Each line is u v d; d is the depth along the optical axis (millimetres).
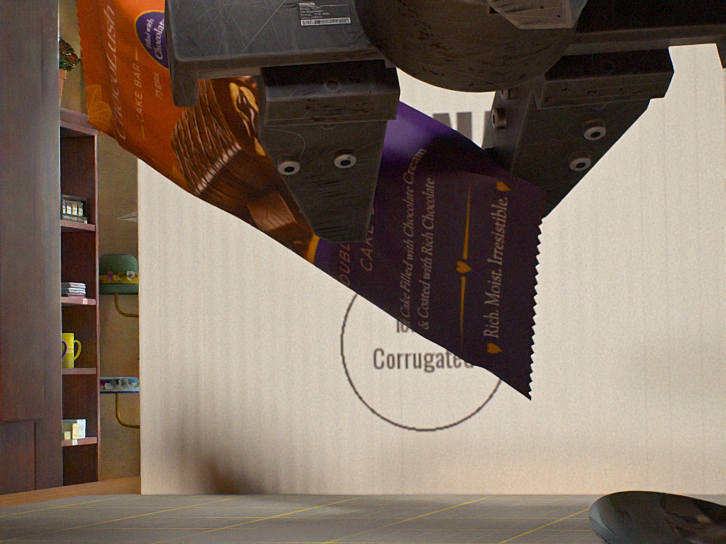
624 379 850
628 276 851
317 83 535
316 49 527
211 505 791
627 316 851
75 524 701
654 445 846
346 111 541
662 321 847
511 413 862
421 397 872
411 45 516
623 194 853
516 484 860
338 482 880
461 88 524
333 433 881
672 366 845
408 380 874
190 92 534
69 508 787
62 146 8202
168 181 906
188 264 901
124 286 8318
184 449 898
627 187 853
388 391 876
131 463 8682
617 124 578
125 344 8712
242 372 893
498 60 514
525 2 394
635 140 853
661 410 846
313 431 884
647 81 550
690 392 843
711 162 845
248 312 893
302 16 531
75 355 8150
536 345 860
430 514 722
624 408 850
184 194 903
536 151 584
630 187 853
